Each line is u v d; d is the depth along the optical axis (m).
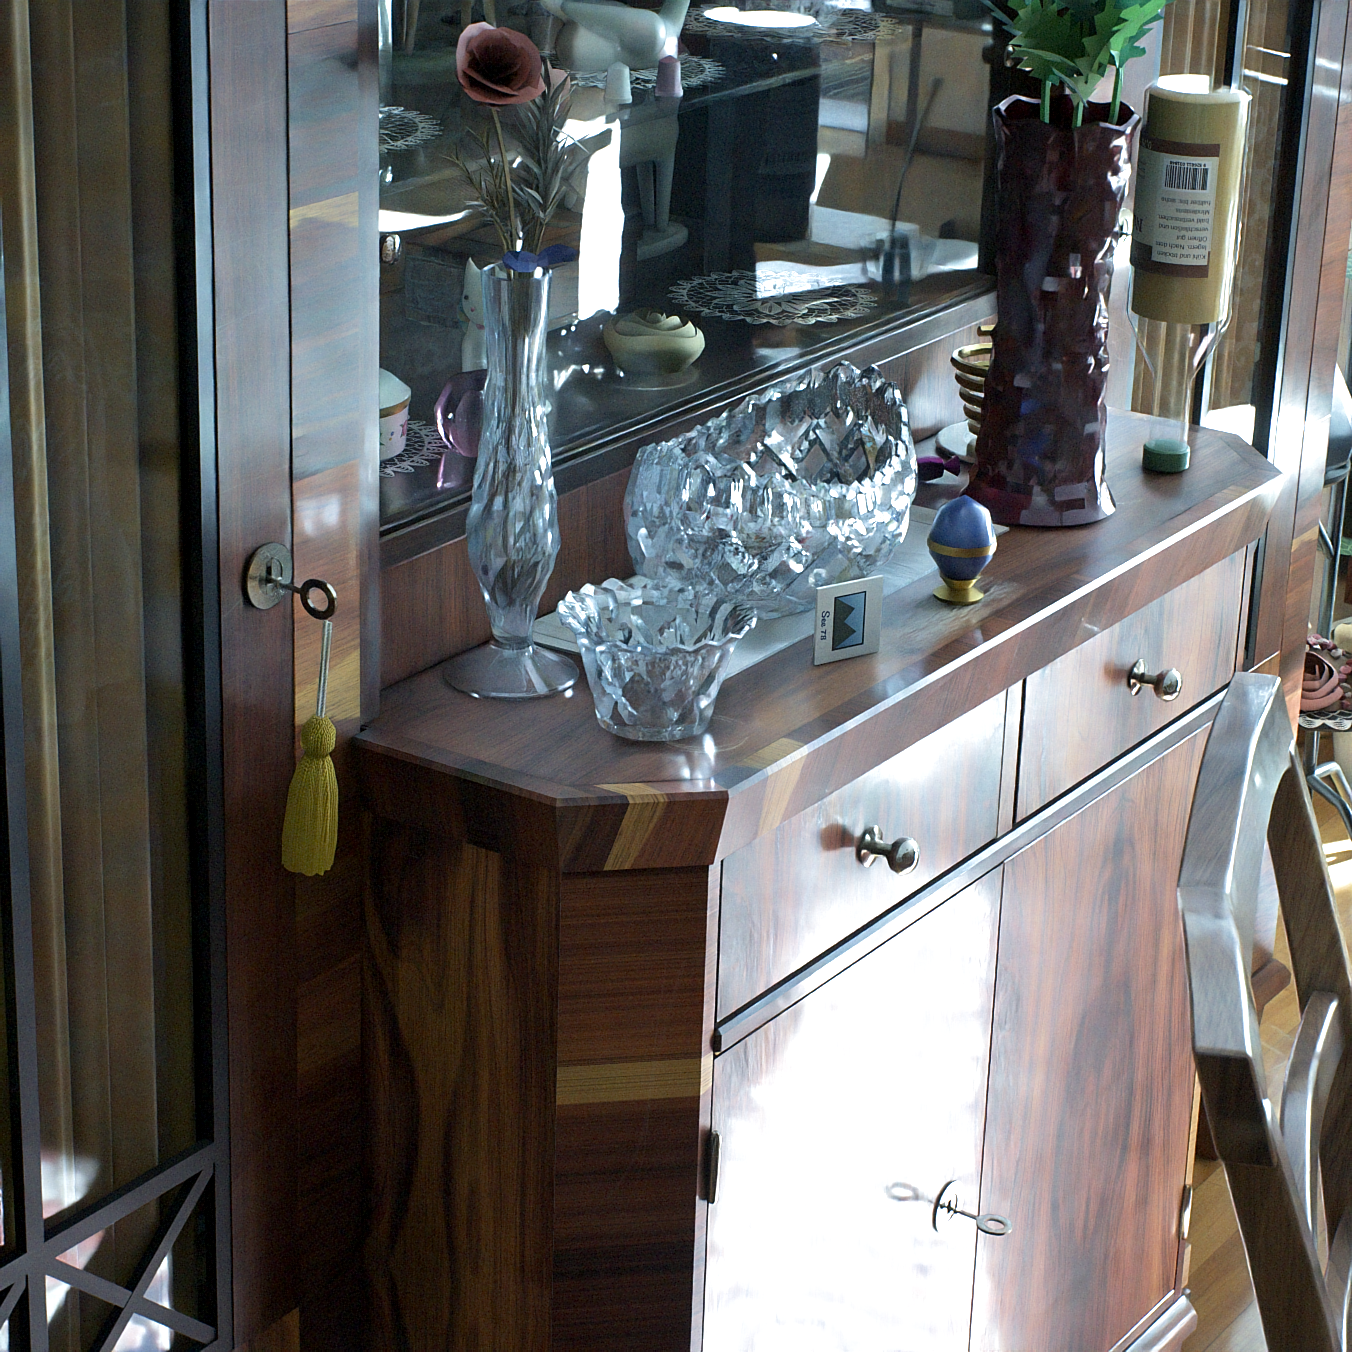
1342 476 3.514
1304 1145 1.569
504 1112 1.980
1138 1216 2.600
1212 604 2.444
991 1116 2.325
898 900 2.129
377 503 1.919
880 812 2.080
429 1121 2.017
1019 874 2.272
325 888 1.956
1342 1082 1.770
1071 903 2.356
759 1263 2.083
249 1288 1.986
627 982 1.934
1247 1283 3.127
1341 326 4.328
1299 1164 1.556
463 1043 1.982
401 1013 2.004
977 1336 2.392
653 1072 1.959
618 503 2.179
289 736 1.895
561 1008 1.932
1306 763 3.803
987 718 2.176
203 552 1.797
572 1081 1.951
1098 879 2.386
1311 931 1.751
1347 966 1.758
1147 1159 2.588
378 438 1.906
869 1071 2.150
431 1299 2.060
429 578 2.023
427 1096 2.012
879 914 2.120
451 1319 2.055
